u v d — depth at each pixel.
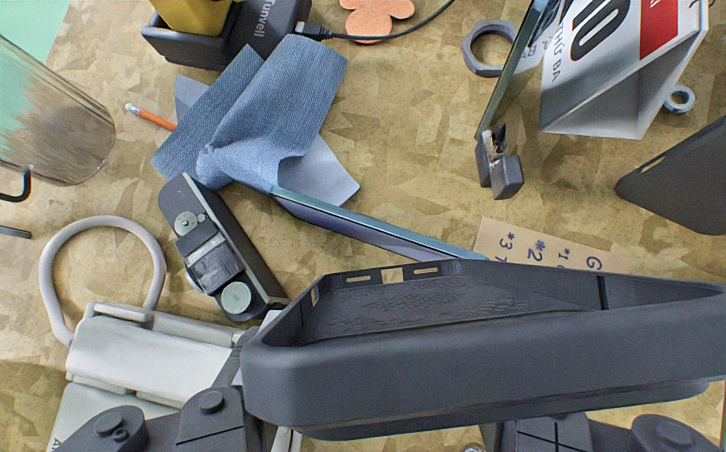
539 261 0.318
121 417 0.075
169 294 0.358
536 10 0.192
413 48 0.374
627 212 0.318
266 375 0.053
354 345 0.053
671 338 0.051
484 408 0.054
